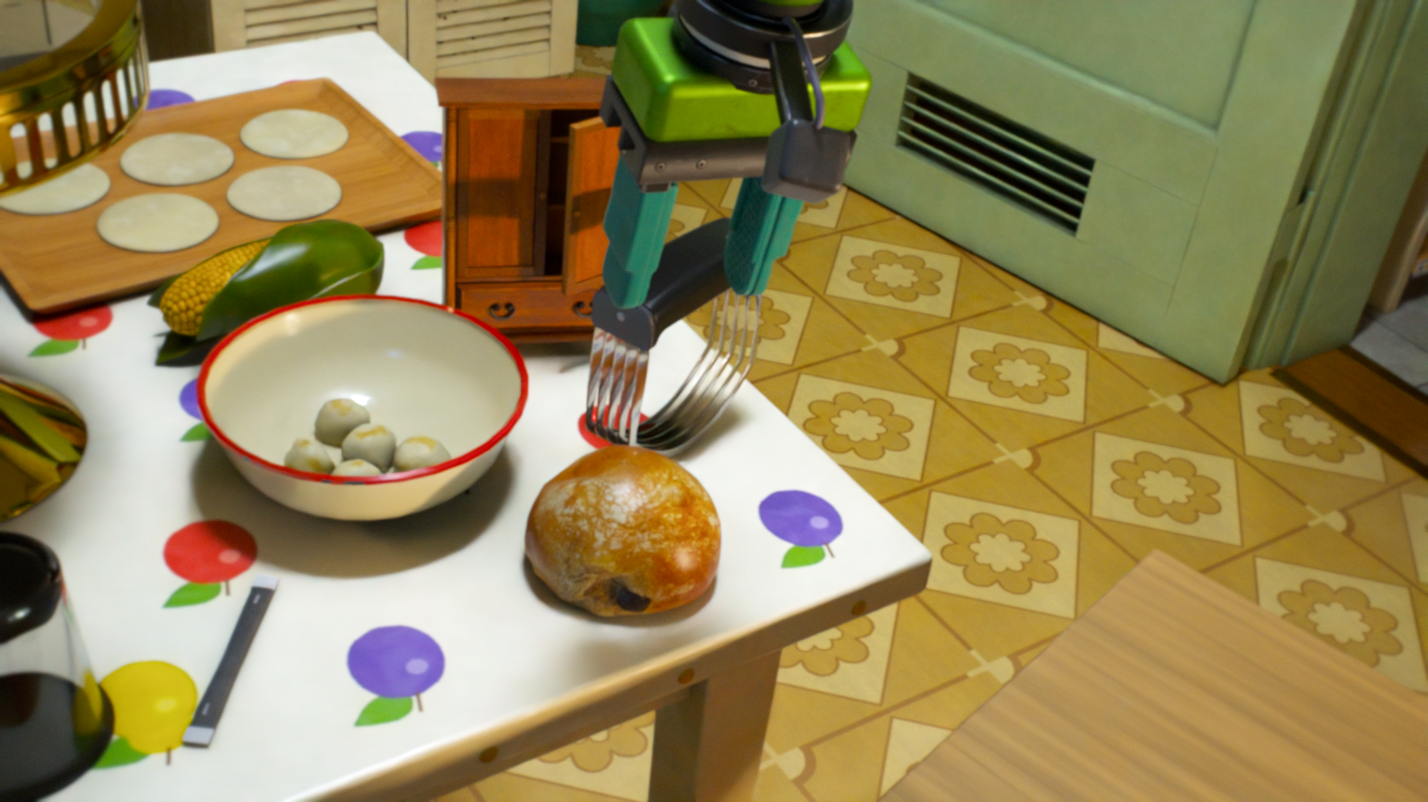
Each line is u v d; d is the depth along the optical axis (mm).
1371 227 2435
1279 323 2461
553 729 794
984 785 747
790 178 578
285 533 861
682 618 840
